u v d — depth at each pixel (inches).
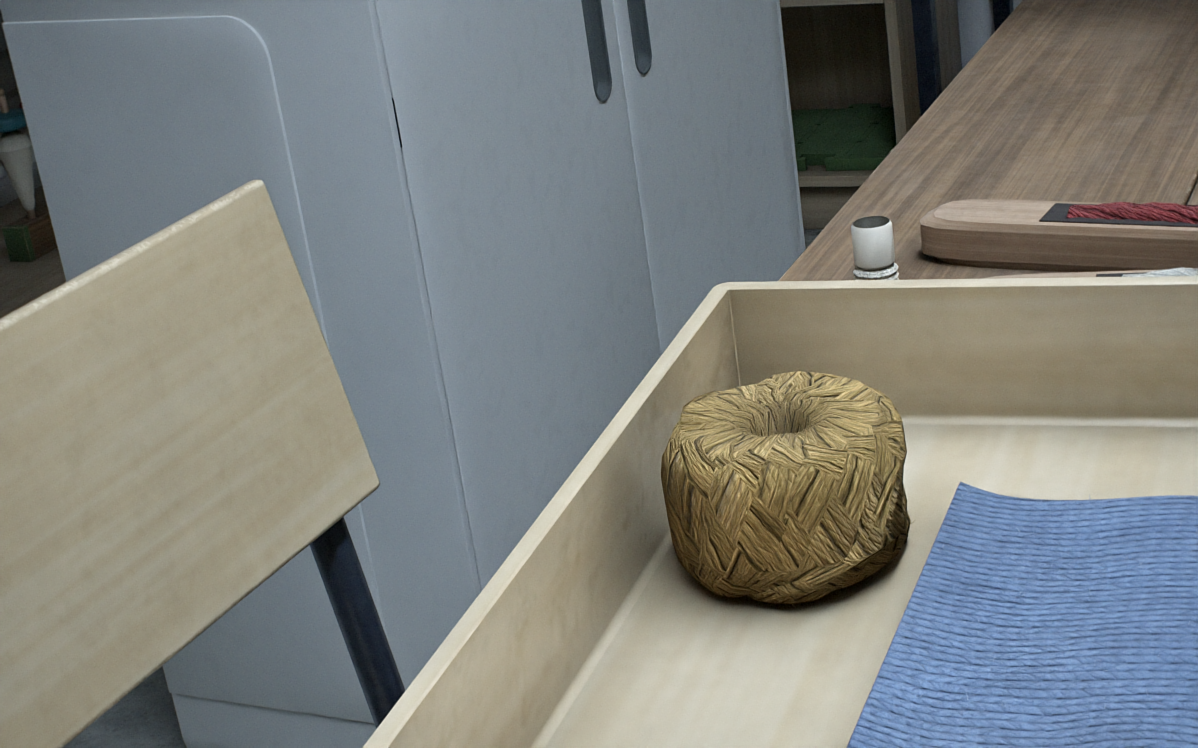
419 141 66.19
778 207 93.52
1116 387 31.54
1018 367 31.92
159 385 37.07
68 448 35.06
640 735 25.40
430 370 67.90
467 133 68.82
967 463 31.16
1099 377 31.56
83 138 70.15
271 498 39.16
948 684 24.90
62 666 34.32
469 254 69.35
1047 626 25.79
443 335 68.12
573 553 26.65
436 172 67.21
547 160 73.87
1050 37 54.38
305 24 64.55
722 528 27.36
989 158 45.61
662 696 26.18
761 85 91.03
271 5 64.81
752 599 28.18
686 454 27.60
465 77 68.52
